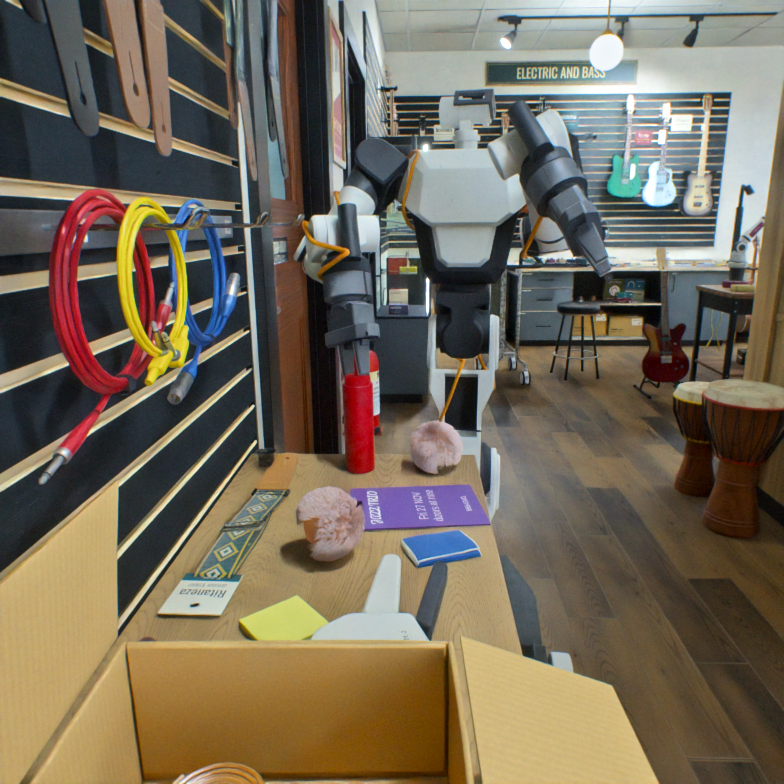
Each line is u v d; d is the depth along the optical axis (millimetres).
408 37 5860
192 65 929
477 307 1511
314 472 1154
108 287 680
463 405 1589
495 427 3956
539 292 6330
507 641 686
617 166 6434
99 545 434
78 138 620
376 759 506
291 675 485
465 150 1403
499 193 1387
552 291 6324
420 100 6444
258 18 1286
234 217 1142
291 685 487
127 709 486
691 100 6380
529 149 978
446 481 1110
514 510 2818
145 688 488
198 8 954
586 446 3612
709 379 5120
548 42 6067
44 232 556
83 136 629
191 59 925
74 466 614
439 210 1414
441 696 490
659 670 1811
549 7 5079
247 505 983
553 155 978
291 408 2167
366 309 1110
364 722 497
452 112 1403
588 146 6508
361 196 1439
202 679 486
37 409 555
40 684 372
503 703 430
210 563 824
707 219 6656
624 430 3884
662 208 6642
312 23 2169
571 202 945
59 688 397
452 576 812
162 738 500
